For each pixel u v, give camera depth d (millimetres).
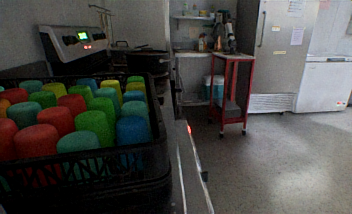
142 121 336
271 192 1481
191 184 419
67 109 380
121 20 2027
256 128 2455
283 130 2418
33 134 286
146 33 2118
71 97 442
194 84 3070
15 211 237
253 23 2215
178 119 2656
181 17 2379
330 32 3105
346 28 3124
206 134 2292
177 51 2402
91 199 261
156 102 413
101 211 273
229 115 2207
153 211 280
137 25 2072
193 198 384
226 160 1841
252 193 1470
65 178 243
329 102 2876
